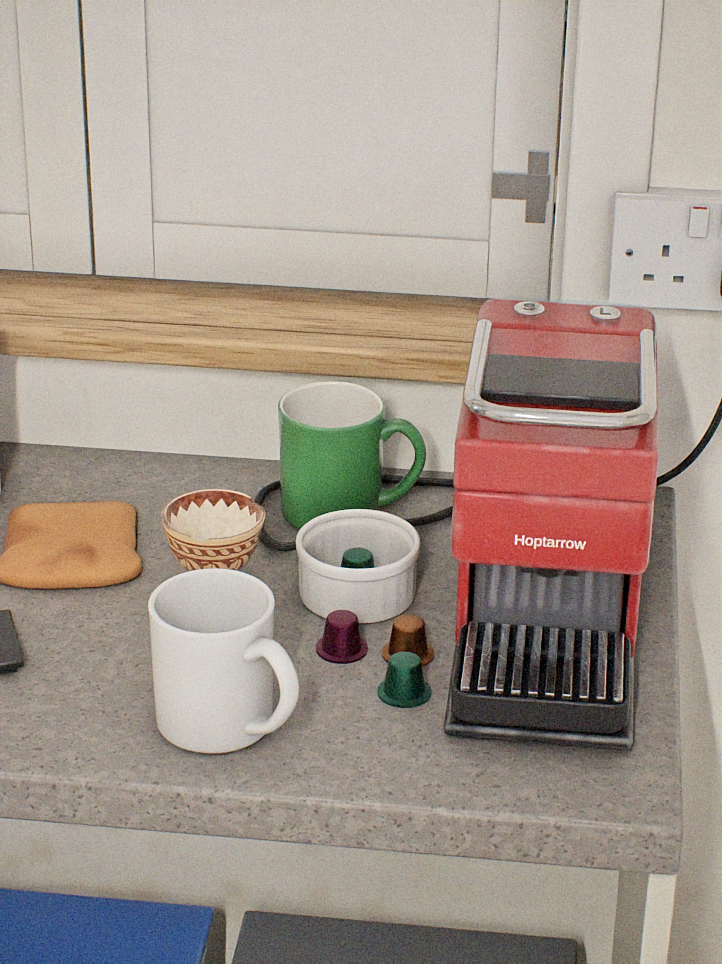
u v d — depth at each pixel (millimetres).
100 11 1647
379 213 1704
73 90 1681
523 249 1701
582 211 1591
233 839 1936
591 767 1372
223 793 1345
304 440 1587
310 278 1735
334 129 1674
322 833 1350
